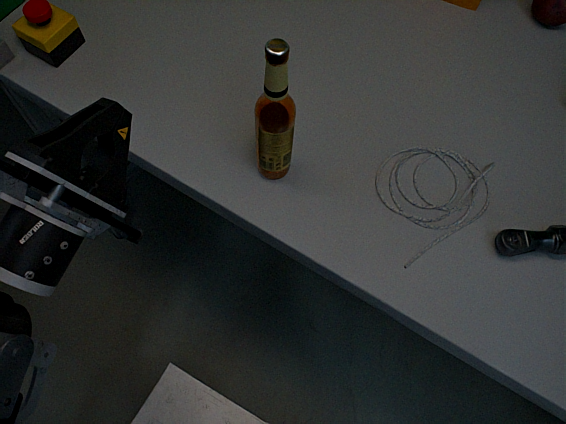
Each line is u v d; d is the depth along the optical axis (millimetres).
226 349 1332
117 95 746
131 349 1329
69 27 746
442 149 702
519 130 726
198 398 834
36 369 362
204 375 1302
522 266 634
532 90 759
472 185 675
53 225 340
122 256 1444
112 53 782
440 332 597
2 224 342
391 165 698
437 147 704
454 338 594
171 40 795
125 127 381
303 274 1426
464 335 595
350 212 665
